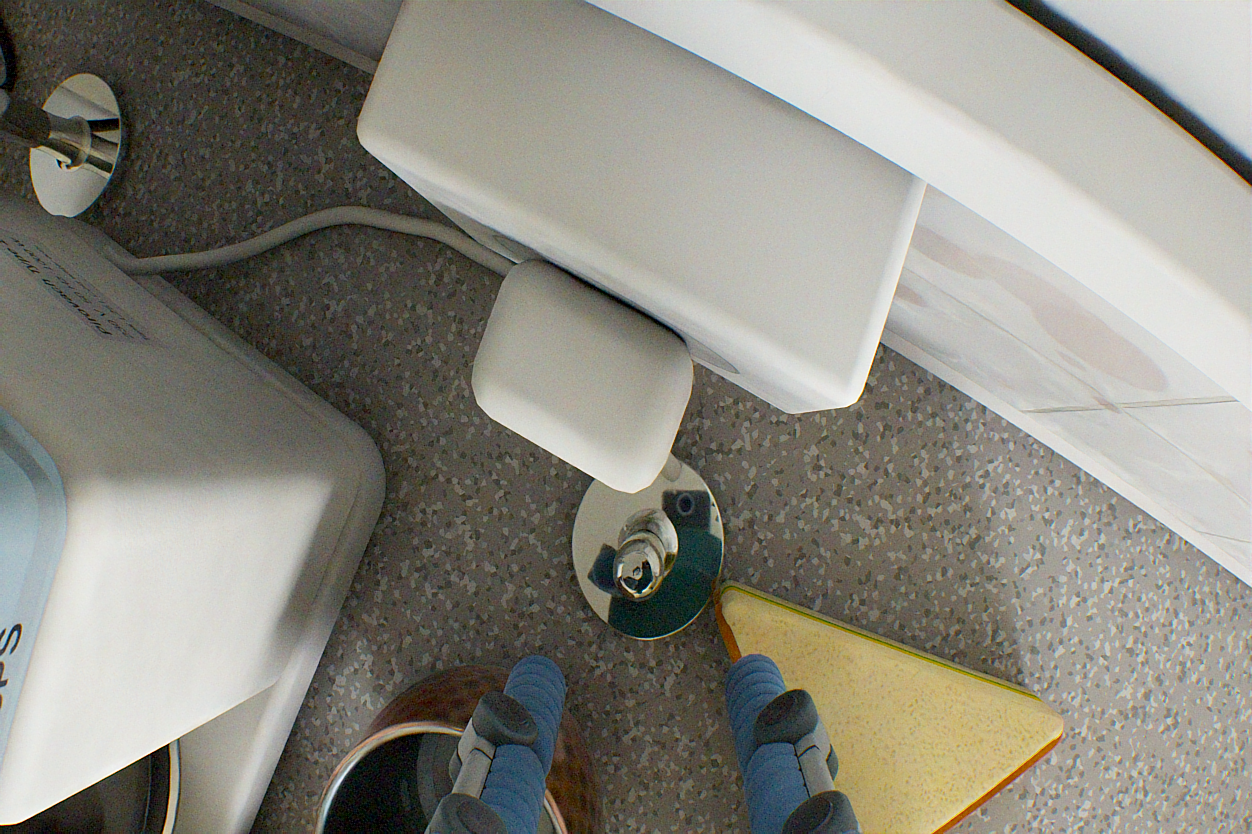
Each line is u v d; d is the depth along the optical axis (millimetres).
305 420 327
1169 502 293
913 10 101
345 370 389
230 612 264
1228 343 95
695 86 134
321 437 319
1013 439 331
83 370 225
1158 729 310
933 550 337
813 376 129
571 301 159
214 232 405
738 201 132
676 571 350
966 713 290
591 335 158
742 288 131
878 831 295
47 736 188
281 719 357
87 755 209
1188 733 306
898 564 340
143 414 226
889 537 341
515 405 161
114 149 408
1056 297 190
